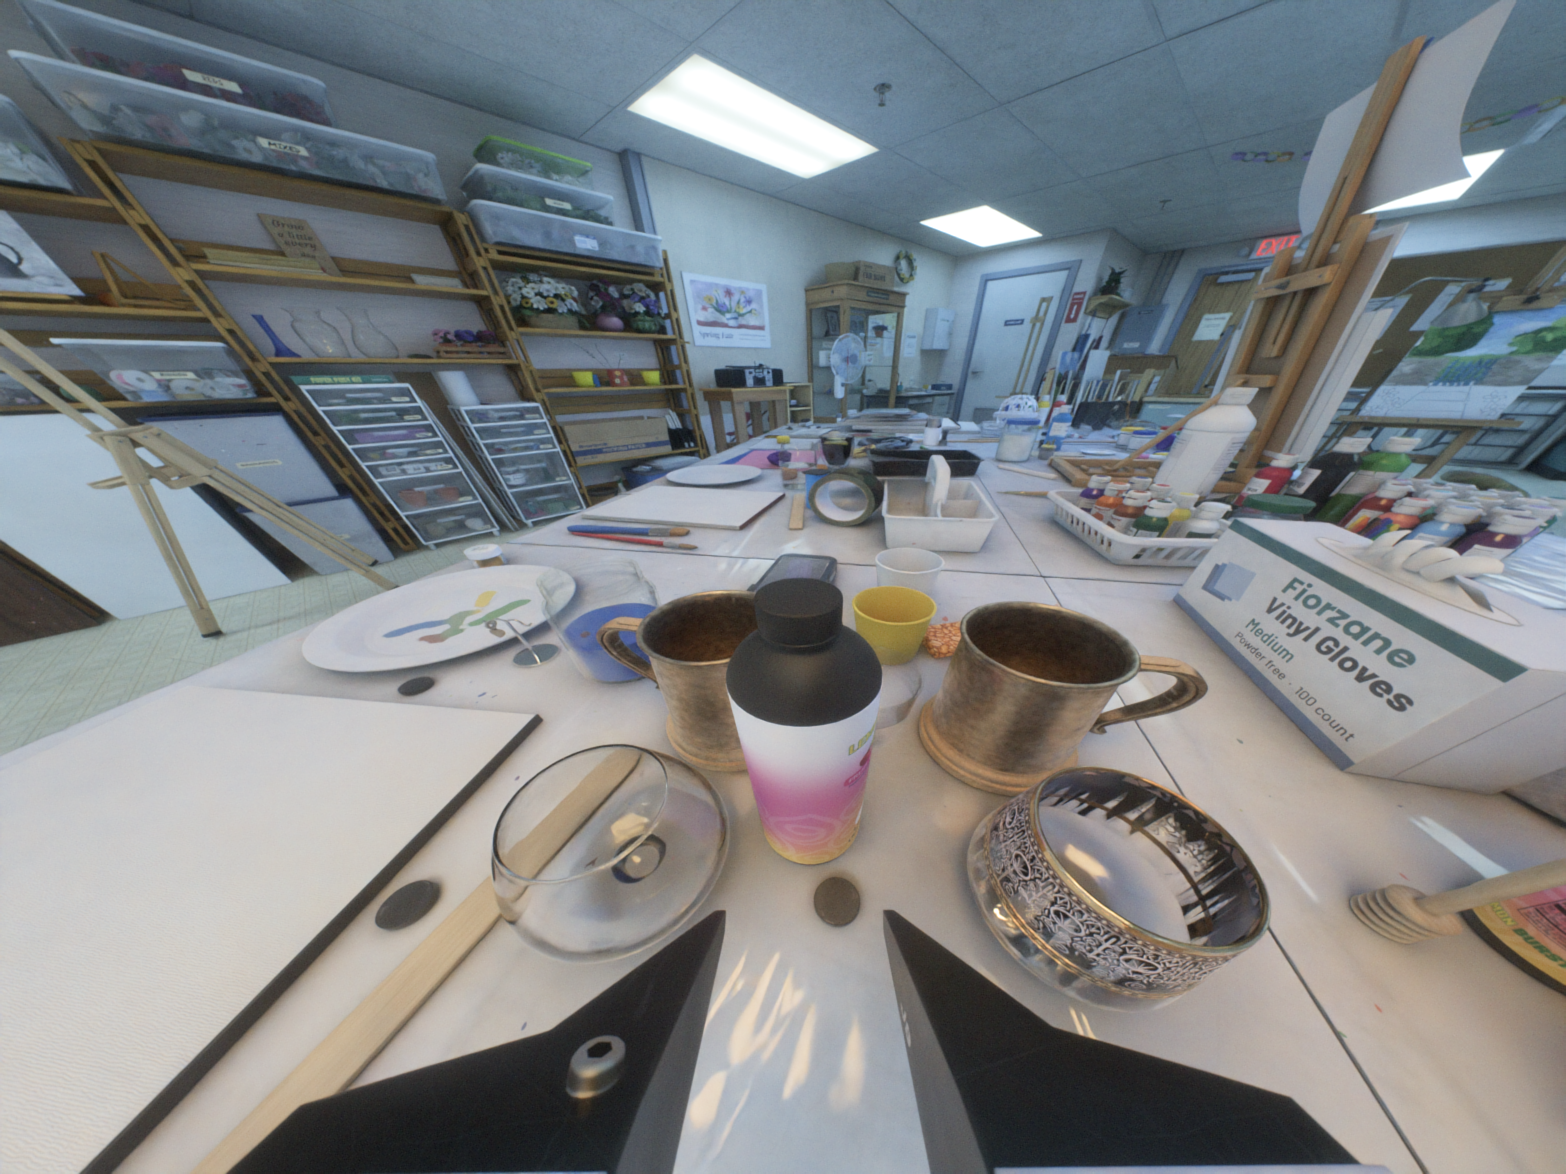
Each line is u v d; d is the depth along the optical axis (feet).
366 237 5.926
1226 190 9.210
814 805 0.521
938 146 7.243
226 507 5.858
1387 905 0.594
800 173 8.157
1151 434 3.969
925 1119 0.199
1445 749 0.752
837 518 2.264
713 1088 0.484
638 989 0.217
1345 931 0.611
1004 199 9.504
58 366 4.871
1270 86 5.804
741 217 8.973
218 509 5.632
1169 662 0.693
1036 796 0.517
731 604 0.902
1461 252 7.575
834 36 4.833
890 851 0.721
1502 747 0.720
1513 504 1.648
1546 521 1.662
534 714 1.025
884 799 0.809
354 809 0.774
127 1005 0.534
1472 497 1.674
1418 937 0.576
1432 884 0.664
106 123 3.949
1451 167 1.754
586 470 9.464
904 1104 0.472
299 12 4.429
